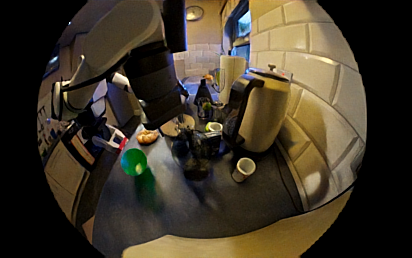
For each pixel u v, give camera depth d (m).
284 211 0.097
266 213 0.113
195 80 1.188
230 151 0.283
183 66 1.379
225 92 0.506
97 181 0.658
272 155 0.250
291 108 0.213
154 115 0.171
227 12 0.517
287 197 0.125
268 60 0.288
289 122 0.225
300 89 0.164
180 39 0.101
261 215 0.113
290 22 0.084
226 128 0.189
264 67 0.331
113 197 0.125
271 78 0.142
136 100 2.021
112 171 0.192
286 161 0.217
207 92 0.523
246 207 0.141
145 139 0.293
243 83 0.135
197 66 1.375
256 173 0.211
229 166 0.240
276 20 0.133
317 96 0.106
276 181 0.176
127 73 0.096
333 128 0.059
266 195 0.153
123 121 1.767
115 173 0.190
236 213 0.133
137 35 0.054
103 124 0.395
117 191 0.145
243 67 0.416
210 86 1.061
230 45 1.090
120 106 1.643
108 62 0.057
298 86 0.171
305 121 0.155
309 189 0.088
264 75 0.148
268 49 0.265
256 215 0.117
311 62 0.093
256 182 0.189
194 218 0.130
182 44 0.109
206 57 1.282
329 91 0.063
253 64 0.424
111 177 0.174
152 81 0.114
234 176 0.199
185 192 0.183
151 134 0.316
